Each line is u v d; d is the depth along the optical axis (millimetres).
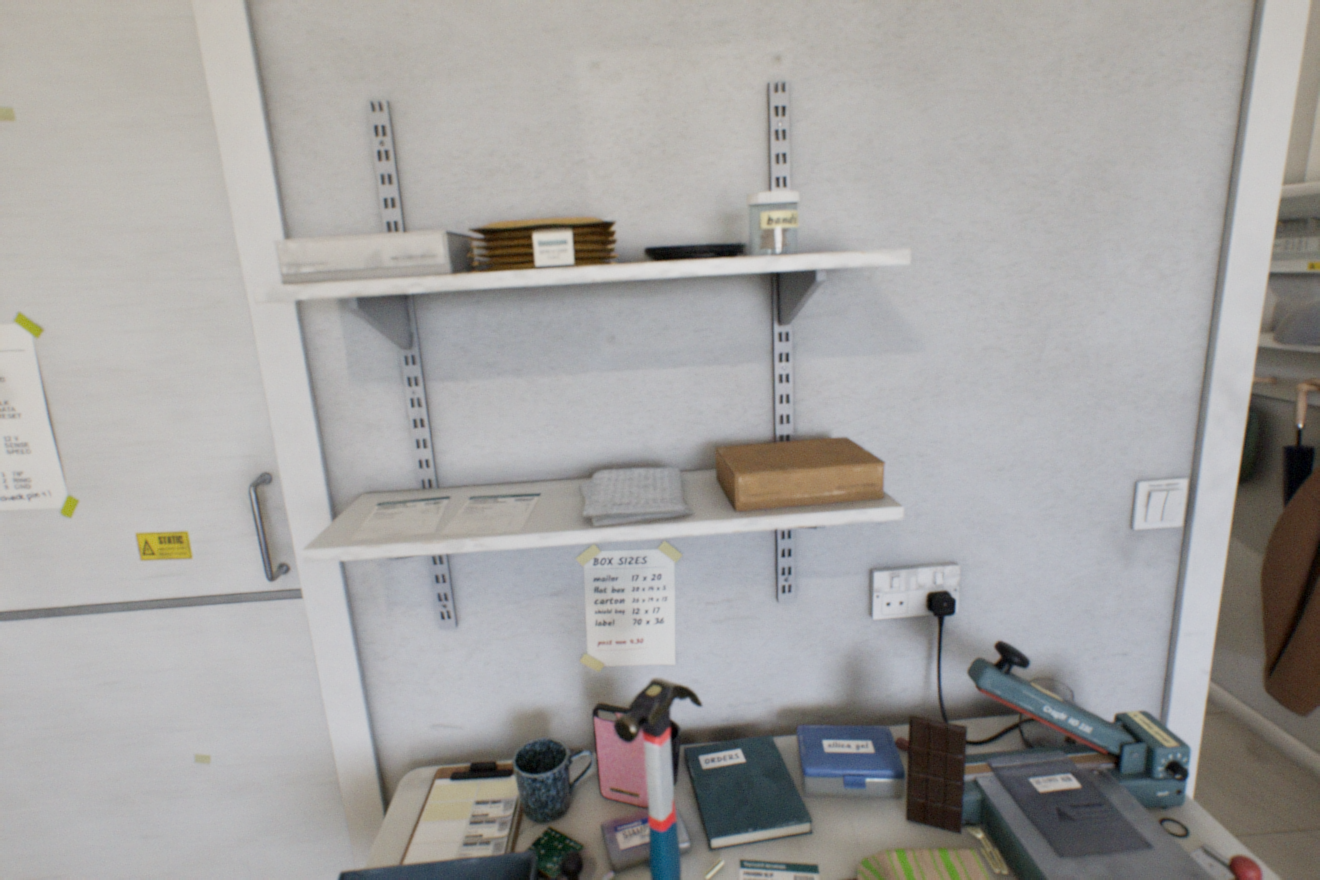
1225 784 1963
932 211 1024
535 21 934
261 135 928
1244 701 2195
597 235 817
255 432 1095
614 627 1142
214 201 1015
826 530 1128
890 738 1078
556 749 1053
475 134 961
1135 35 987
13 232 1008
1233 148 1031
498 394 1045
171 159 999
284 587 1157
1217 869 880
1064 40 982
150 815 1238
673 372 1054
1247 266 1055
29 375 1052
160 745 1208
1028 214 1034
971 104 994
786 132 975
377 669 1135
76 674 1168
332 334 1010
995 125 1002
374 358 1021
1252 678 2161
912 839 949
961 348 1074
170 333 1053
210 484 1110
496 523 895
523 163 974
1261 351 2035
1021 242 1043
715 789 1032
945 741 928
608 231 795
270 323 983
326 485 1045
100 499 1104
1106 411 1113
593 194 989
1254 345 1084
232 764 1225
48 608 1138
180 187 1008
